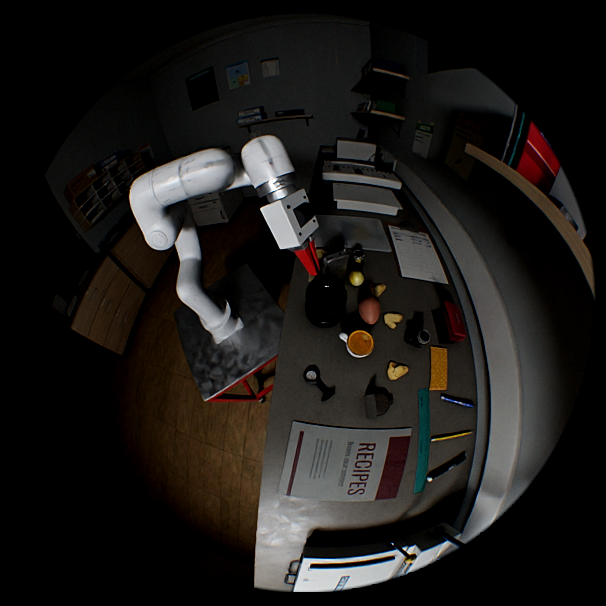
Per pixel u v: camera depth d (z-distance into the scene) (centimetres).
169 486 62.1
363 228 66.1
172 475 70.4
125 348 128.4
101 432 67.0
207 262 189.6
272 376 123.2
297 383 39.0
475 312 38.9
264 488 24.7
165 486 60.7
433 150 46.3
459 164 33.8
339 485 24.6
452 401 31.1
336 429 32.6
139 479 54.7
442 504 13.8
